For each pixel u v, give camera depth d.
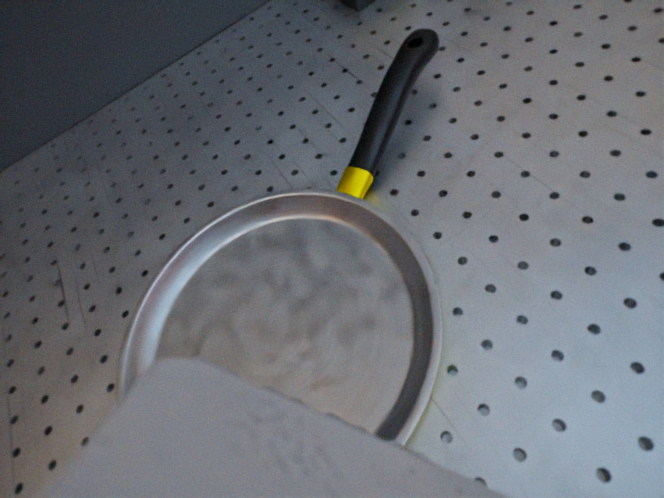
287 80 0.440
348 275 0.299
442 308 0.270
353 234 0.316
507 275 0.269
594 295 0.249
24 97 0.473
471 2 0.417
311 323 0.289
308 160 0.372
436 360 0.238
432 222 0.304
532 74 0.348
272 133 0.405
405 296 0.279
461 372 0.248
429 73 0.383
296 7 0.507
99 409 0.306
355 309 0.285
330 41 0.453
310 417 0.064
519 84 0.346
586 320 0.243
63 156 0.489
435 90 0.370
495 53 0.372
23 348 0.357
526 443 0.222
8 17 0.424
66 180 0.463
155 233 0.381
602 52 0.338
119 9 0.463
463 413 0.237
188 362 0.063
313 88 0.421
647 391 0.218
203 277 0.337
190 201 0.390
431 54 0.342
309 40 0.469
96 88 0.502
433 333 0.246
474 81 0.362
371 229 0.308
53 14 0.439
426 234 0.301
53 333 0.356
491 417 0.232
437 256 0.290
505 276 0.269
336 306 0.290
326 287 0.300
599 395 0.230
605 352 0.232
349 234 0.317
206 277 0.336
